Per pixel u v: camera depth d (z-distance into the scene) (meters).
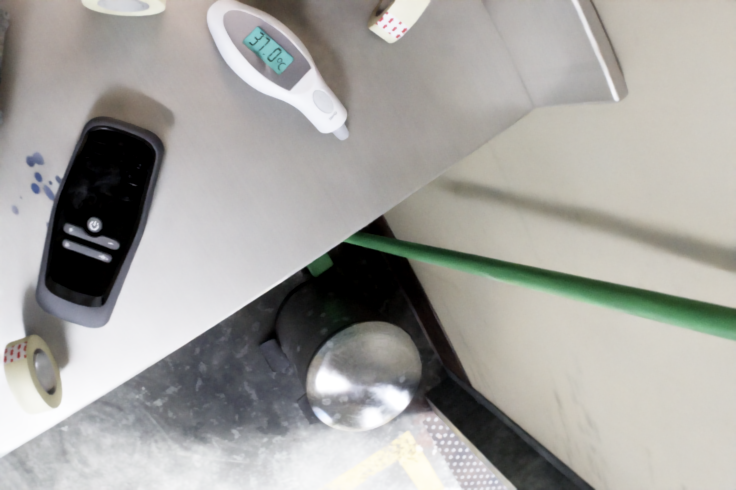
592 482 0.768
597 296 0.371
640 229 0.373
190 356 1.278
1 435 0.348
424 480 1.490
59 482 1.263
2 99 0.313
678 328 0.375
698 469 0.415
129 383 1.259
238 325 1.289
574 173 0.428
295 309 1.195
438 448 1.476
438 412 1.361
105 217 0.320
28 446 1.231
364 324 0.960
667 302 0.303
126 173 0.318
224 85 0.342
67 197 0.313
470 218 0.716
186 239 0.353
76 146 0.309
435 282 1.066
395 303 1.363
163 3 0.293
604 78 0.293
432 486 1.502
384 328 0.962
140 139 0.316
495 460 1.047
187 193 0.349
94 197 0.317
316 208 0.367
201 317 0.364
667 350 0.405
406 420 1.434
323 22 0.347
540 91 0.370
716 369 0.338
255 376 1.320
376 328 0.958
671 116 0.278
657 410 0.465
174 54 0.332
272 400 1.340
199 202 0.351
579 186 0.430
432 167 0.380
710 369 0.346
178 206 0.349
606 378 0.557
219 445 1.333
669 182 0.312
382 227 1.193
